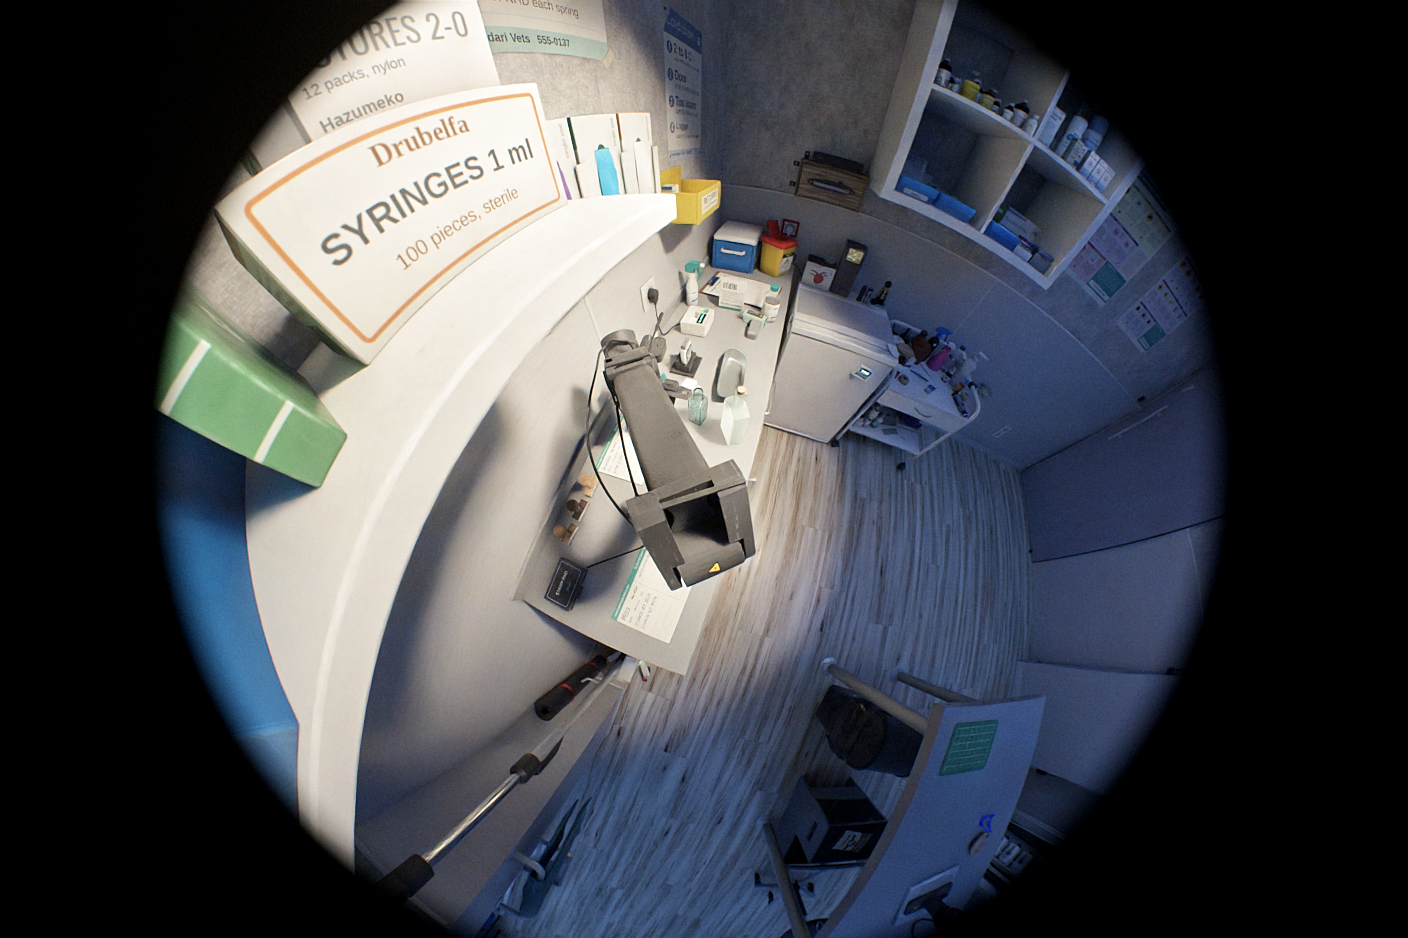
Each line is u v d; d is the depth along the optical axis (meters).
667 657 0.461
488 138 0.061
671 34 0.195
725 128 0.661
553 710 0.592
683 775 0.838
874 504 1.481
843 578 1.299
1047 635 0.784
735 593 1.296
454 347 0.063
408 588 0.235
